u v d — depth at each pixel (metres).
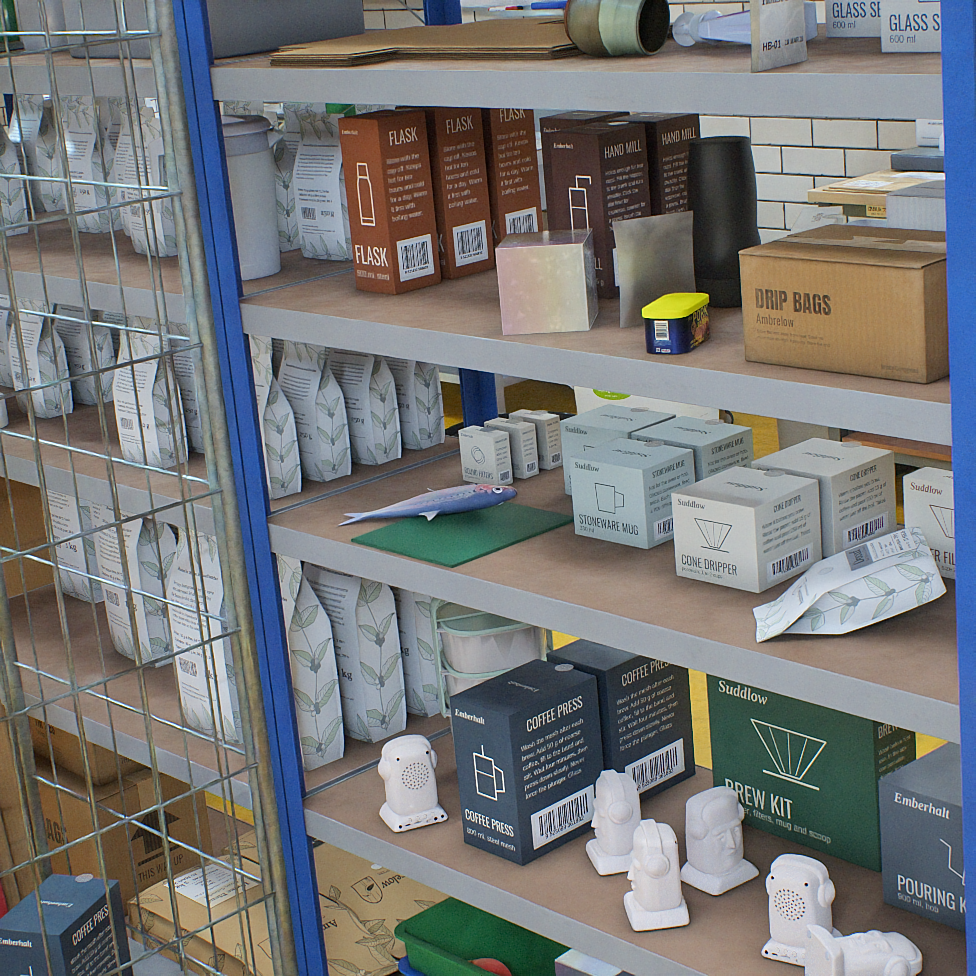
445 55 2.524
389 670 3.209
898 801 2.528
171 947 3.256
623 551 2.631
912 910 2.557
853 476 2.532
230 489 2.798
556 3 6.960
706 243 2.475
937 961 2.446
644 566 2.569
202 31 2.687
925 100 1.919
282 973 3.024
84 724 3.415
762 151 6.580
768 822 2.792
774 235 6.633
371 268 2.776
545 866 2.763
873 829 2.652
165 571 3.586
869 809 2.648
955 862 2.485
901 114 1.943
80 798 3.344
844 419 2.086
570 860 2.773
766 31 2.071
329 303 2.740
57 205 3.799
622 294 2.430
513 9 7.124
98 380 2.640
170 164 2.692
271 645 2.943
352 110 7.257
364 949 3.315
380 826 2.924
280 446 2.982
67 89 2.959
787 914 2.461
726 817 2.645
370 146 2.712
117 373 3.229
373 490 2.992
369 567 2.733
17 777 2.646
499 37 2.586
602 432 2.807
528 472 2.981
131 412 3.205
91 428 3.494
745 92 2.070
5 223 3.544
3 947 2.984
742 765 2.801
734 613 2.385
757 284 2.189
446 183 2.789
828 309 2.131
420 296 2.730
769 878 2.477
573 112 2.784
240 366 2.820
